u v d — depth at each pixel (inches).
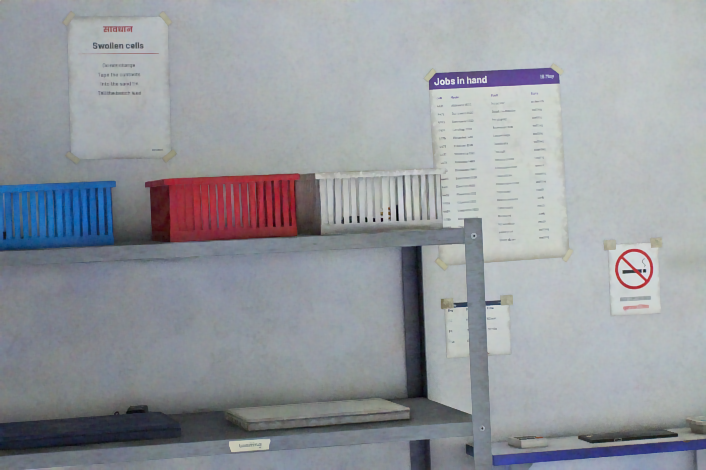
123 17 151.21
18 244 133.46
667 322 162.56
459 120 157.94
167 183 135.62
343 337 155.77
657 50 162.14
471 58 158.19
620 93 161.37
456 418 141.03
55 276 150.14
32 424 140.67
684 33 162.72
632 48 161.59
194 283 152.79
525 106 159.30
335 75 155.43
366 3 156.00
